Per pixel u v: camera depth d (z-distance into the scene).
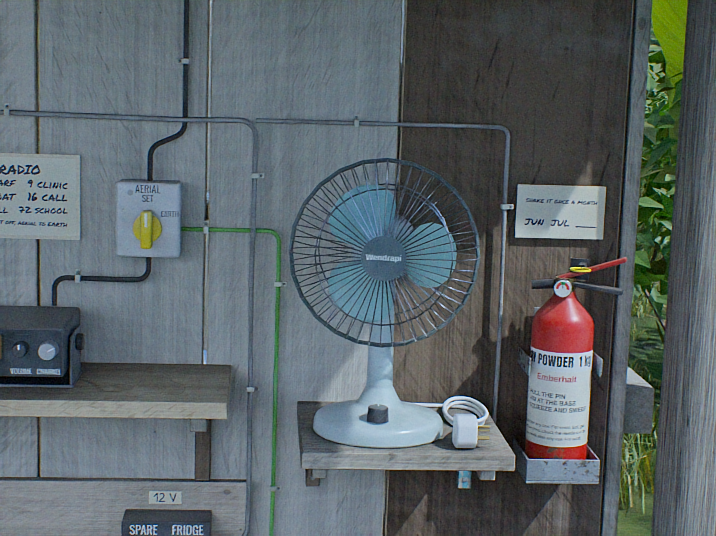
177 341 1.921
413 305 1.938
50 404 1.695
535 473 1.870
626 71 1.905
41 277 1.892
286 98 1.877
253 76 1.869
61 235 1.876
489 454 1.704
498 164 1.913
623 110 1.913
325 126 1.887
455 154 1.907
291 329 1.930
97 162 1.872
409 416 1.753
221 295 1.915
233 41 1.860
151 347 1.919
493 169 1.914
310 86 1.877
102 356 1.916
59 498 1.922
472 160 1.910
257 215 1.901
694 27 1.831
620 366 1.975
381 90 1.885
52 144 1.864
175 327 1.917
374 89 1.884
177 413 1.708
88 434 1.933
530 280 1.944
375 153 1.898
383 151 1.899
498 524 2.000
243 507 1.943
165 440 1.943
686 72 1.850
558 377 1.861
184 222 1.894
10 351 1.706
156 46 1.853
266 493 1.966
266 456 1.957
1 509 1.919
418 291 1.935
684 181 1.862
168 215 1.833
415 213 1.766
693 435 1.892
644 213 6.936
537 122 1.908
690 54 1.840
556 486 1.997
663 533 1.932
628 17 1.893
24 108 1.854
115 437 1.937
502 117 1.903
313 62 1.872
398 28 1.873
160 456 1.946
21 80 1.848
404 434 1.715
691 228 1.858
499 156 1.912
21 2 1.831
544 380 1.870
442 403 1.953
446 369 1.956
